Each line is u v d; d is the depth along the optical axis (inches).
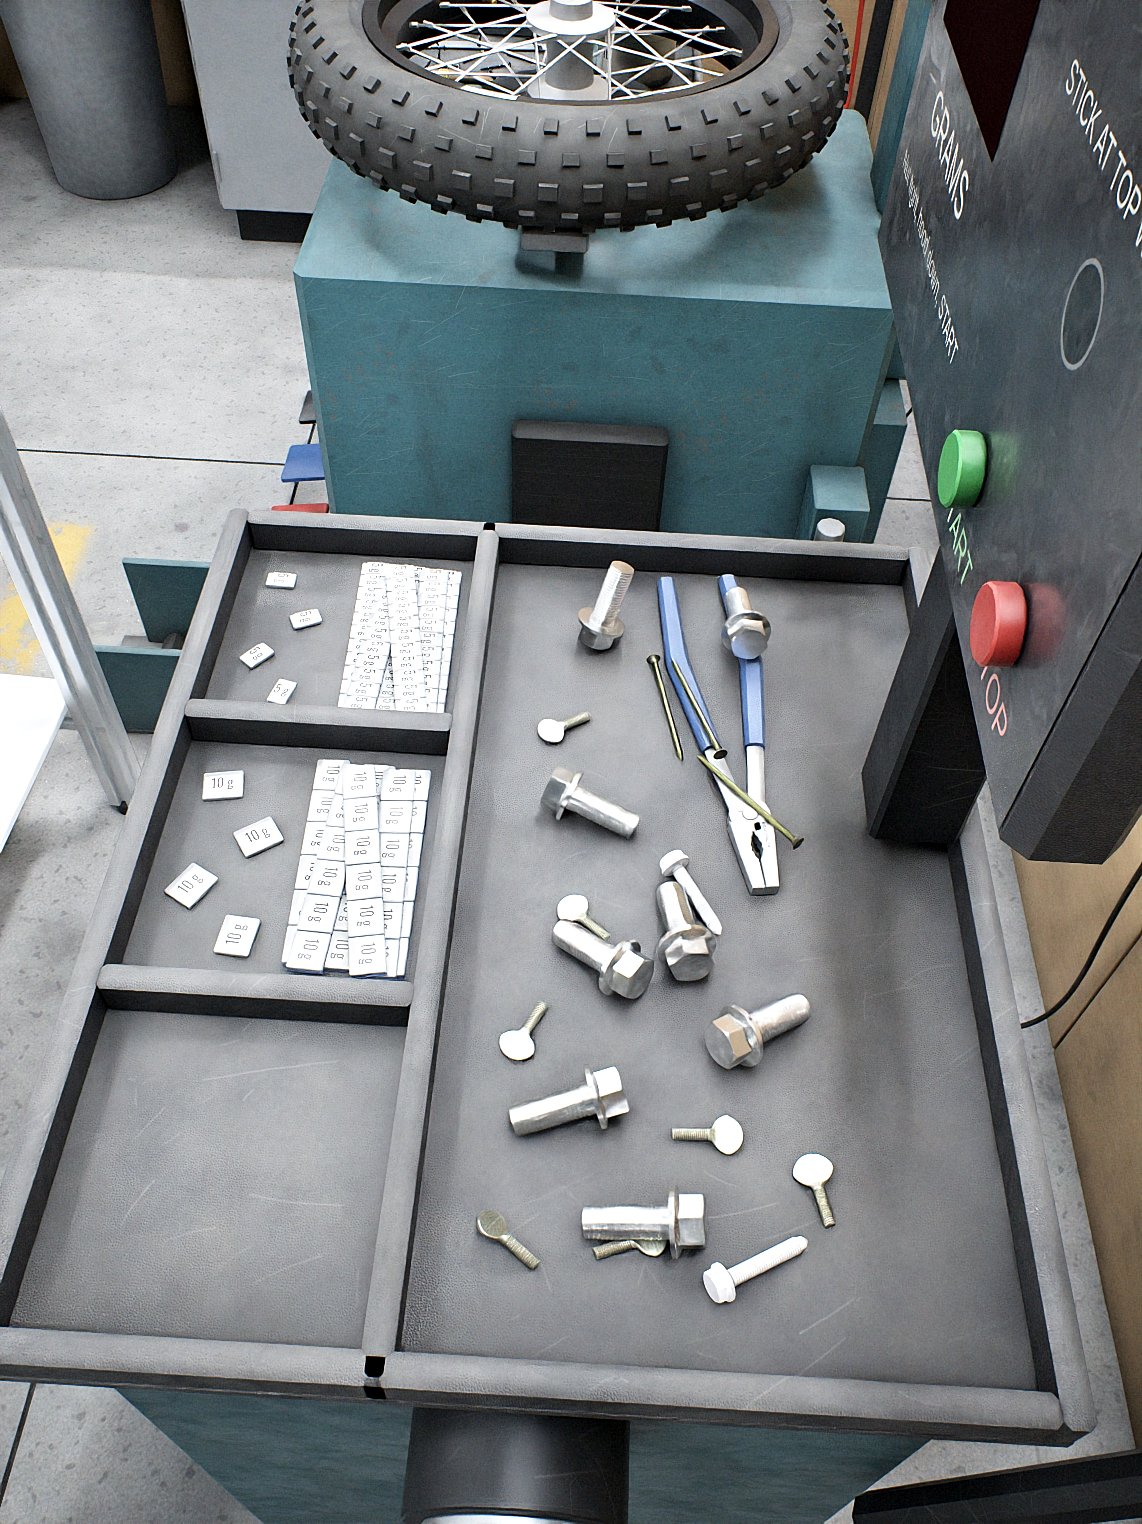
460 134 50.03
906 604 33.16
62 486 85.41
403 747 29.46
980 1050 25.27
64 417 90.19
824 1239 22.82
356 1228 22.69
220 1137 23.68
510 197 50.96
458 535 33.19
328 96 52.87
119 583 79.64
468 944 26.46
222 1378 20.28
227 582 31.86
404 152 51.25
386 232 59.14
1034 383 15.77
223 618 31.69
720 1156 23.73
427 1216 22.87
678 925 25.96
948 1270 22.53
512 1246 22.29
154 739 28.35
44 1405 50.06
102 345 95.93
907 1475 49.40
